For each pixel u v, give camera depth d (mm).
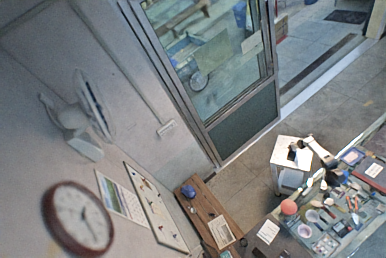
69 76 1369
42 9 1118
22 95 969
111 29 1345
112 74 1504
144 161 2147
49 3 1119
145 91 1714
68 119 977
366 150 2084
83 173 970
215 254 1237
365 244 1980
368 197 1796
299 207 1992
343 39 3685
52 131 985
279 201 2497
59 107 1277
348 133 2667
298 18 4581
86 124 1047
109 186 1113
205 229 2204
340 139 2660
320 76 3388
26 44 1172
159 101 1838
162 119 1966
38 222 562
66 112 975
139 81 1639
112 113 1670
